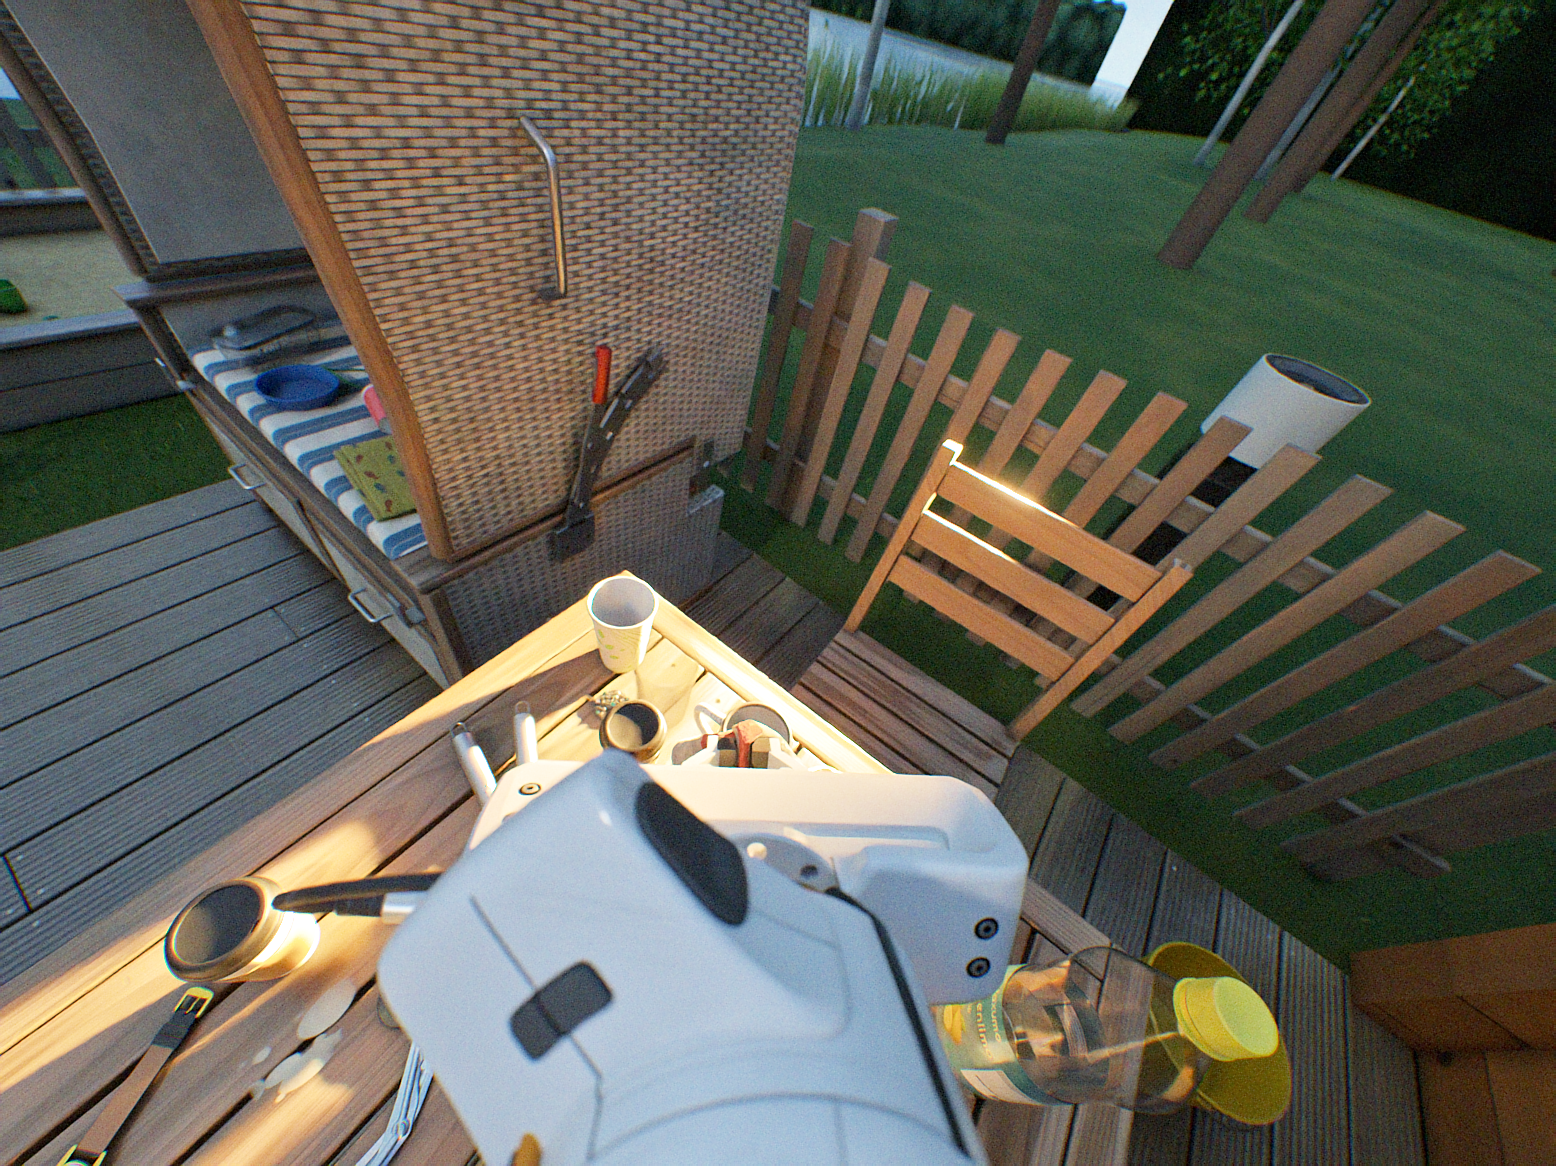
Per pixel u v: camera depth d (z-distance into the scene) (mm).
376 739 577
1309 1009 1281
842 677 1106
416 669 1415
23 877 1007
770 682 716
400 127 517
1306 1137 1115
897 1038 102
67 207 2201
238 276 1327
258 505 1665
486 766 563
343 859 502
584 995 96
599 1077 97
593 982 96
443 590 888
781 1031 94
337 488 1100
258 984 437
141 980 426
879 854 167
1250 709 1355
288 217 1329
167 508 1598
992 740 1069
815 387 1712
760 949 100
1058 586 916
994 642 1018
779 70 816
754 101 814
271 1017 426
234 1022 421
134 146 1095
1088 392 1219
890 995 111
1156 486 1236
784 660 1654
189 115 1125
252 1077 404
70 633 1312
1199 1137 1083
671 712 661
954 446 911
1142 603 845
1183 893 1408
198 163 1171
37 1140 368
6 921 965
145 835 1082
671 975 96
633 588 653
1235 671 1331
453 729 604
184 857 1071
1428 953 1235
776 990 95
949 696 1120
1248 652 1291
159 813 1110
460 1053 102
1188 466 1175
